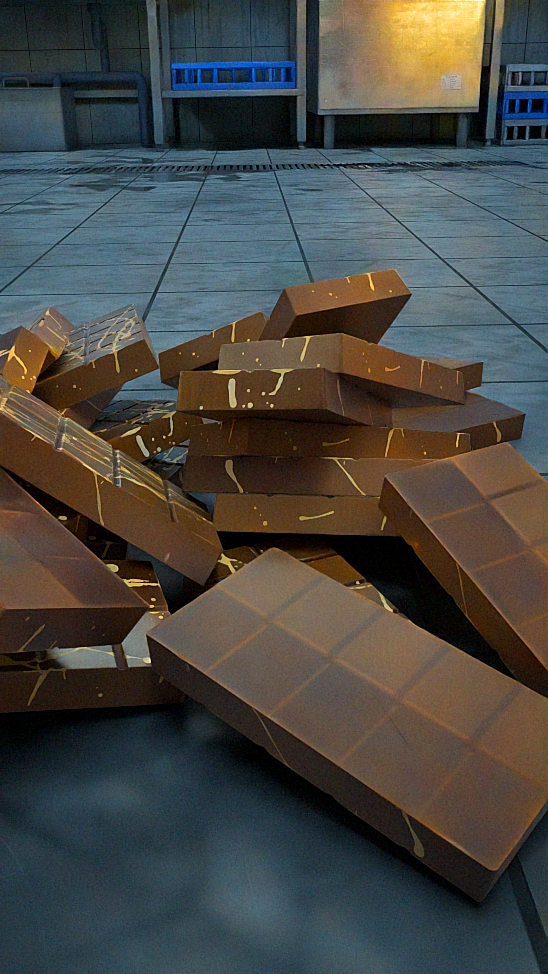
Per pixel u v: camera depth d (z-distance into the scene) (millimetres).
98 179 2565
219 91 3540
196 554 410
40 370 524
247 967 262
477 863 267
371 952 266
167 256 1374
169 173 2713
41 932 274
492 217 1723
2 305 1076
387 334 926
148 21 3436
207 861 299
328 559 448
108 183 2452
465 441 521
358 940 270
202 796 326
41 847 305
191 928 275
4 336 489
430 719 312
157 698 364
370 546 501
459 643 413
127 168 2948
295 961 264
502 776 293
